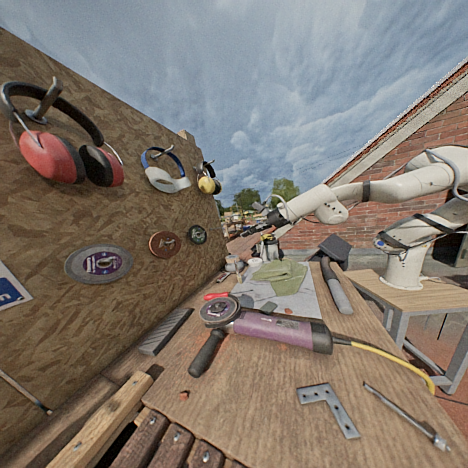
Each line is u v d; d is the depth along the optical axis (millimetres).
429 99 1416
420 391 222
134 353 354
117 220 374
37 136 209
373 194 373
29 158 219
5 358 222
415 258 527
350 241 2166
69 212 296
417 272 546
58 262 277
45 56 281
